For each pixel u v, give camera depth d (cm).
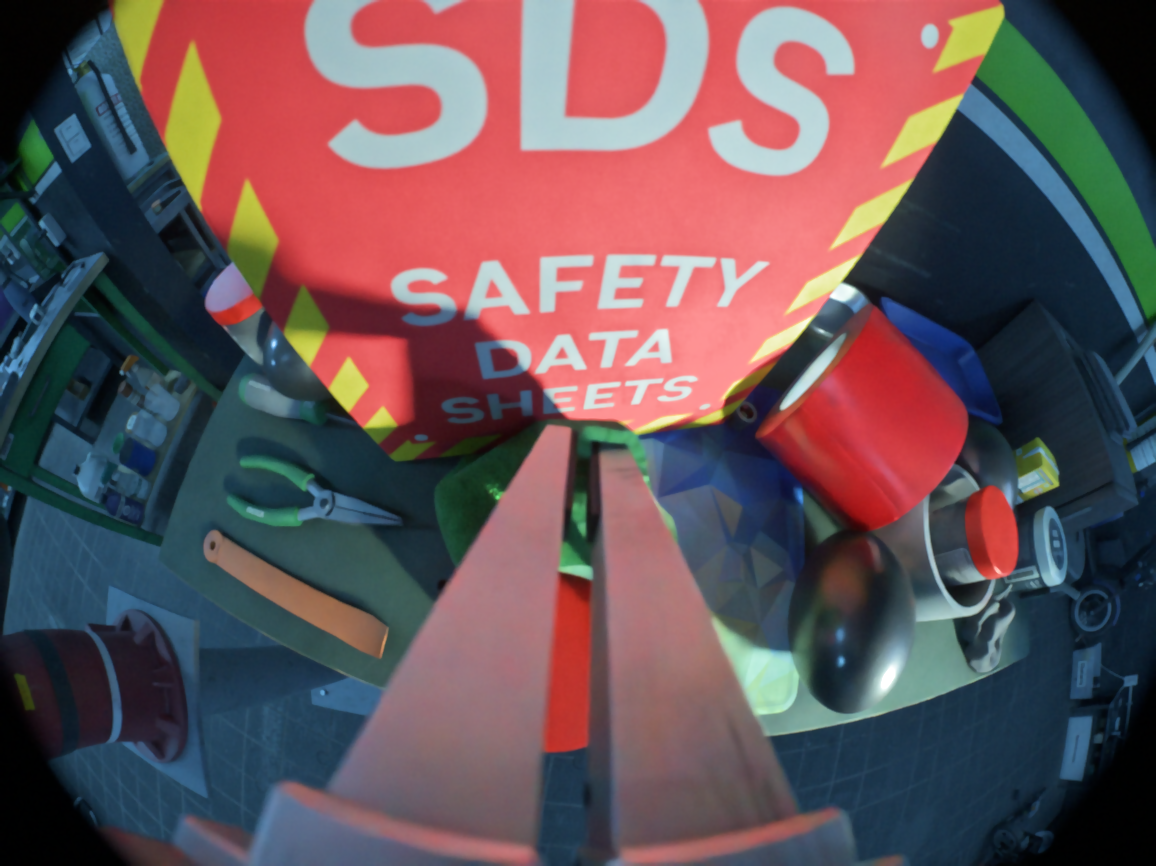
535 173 9.0
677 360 19.1
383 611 20.4
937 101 5.7
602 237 11.5
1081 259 17.0
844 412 17.7
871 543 18.2
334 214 8.5
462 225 10.1
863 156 8.4
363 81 5.4
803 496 26.6
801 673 17.0
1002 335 33.9
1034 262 22.9
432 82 6.0
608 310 14.9
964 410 15.8
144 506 72.6
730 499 26.0
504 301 13.5
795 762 74.5
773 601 22.5
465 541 20.8
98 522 49.8
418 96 6.3
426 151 7.7
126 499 63.7
